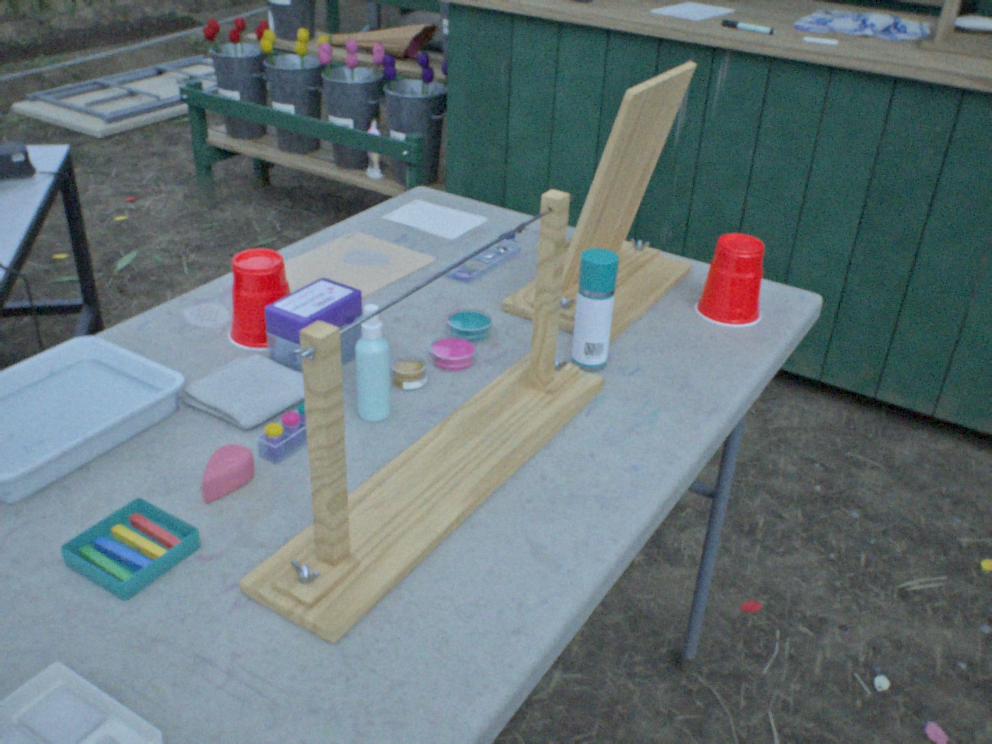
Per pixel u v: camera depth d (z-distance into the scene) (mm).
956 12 2273
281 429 1022
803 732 1658
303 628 828
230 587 867
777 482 2271
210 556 900
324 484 815
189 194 3687
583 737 1630
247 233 3396
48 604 839
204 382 1118
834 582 1985
